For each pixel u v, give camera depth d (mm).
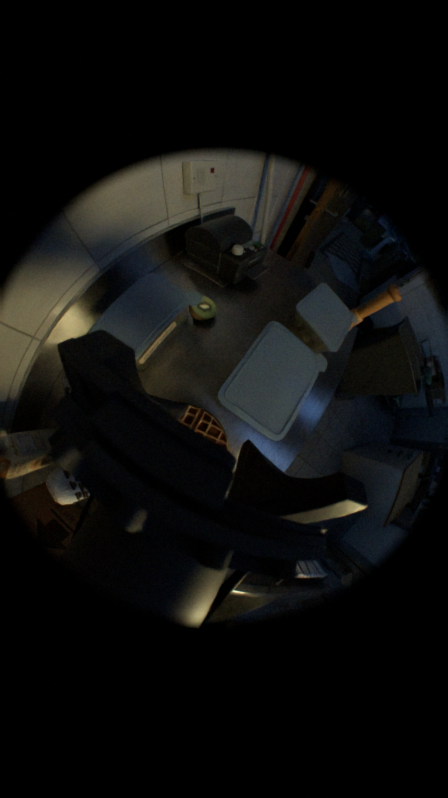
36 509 99
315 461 1223
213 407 282
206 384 285
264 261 338
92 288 199
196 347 290
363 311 243
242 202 258
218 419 281
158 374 277
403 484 480
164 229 217
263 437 286
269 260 341
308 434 297
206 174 109
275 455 285
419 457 539
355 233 2369
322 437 1255
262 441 285
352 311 274
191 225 247
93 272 182
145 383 273
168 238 243
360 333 1243
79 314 214
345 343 338
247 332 305
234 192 205
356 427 1320
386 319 968
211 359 291
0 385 94
